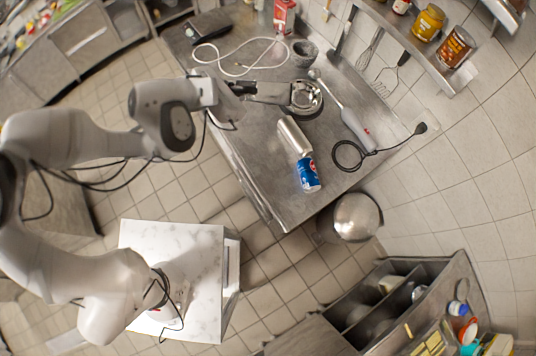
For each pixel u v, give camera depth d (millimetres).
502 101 408
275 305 1515
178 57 1010
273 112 925
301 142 817
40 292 252
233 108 552
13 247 224
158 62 2112
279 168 857
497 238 590
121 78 2056
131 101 423
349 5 731
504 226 544
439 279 748
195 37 1020
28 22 1179
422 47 481
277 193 830
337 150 885
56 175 289
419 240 1111
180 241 763
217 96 500
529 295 392
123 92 2003
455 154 676
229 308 1006
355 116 863
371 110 946
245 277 1569
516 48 269
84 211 1468
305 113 888
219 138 1693
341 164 868
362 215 1254
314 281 1569
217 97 500
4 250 206
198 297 710
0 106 1279
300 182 844
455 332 660
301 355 947
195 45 1034
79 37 1558
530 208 404
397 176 1057
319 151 881
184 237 768
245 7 1133
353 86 980
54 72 1631
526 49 232
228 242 1495
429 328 645
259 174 849
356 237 1232
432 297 717
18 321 1219
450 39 402
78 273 322
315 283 1566
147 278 422
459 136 626
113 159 1799
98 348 1319
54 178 1250
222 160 1816
